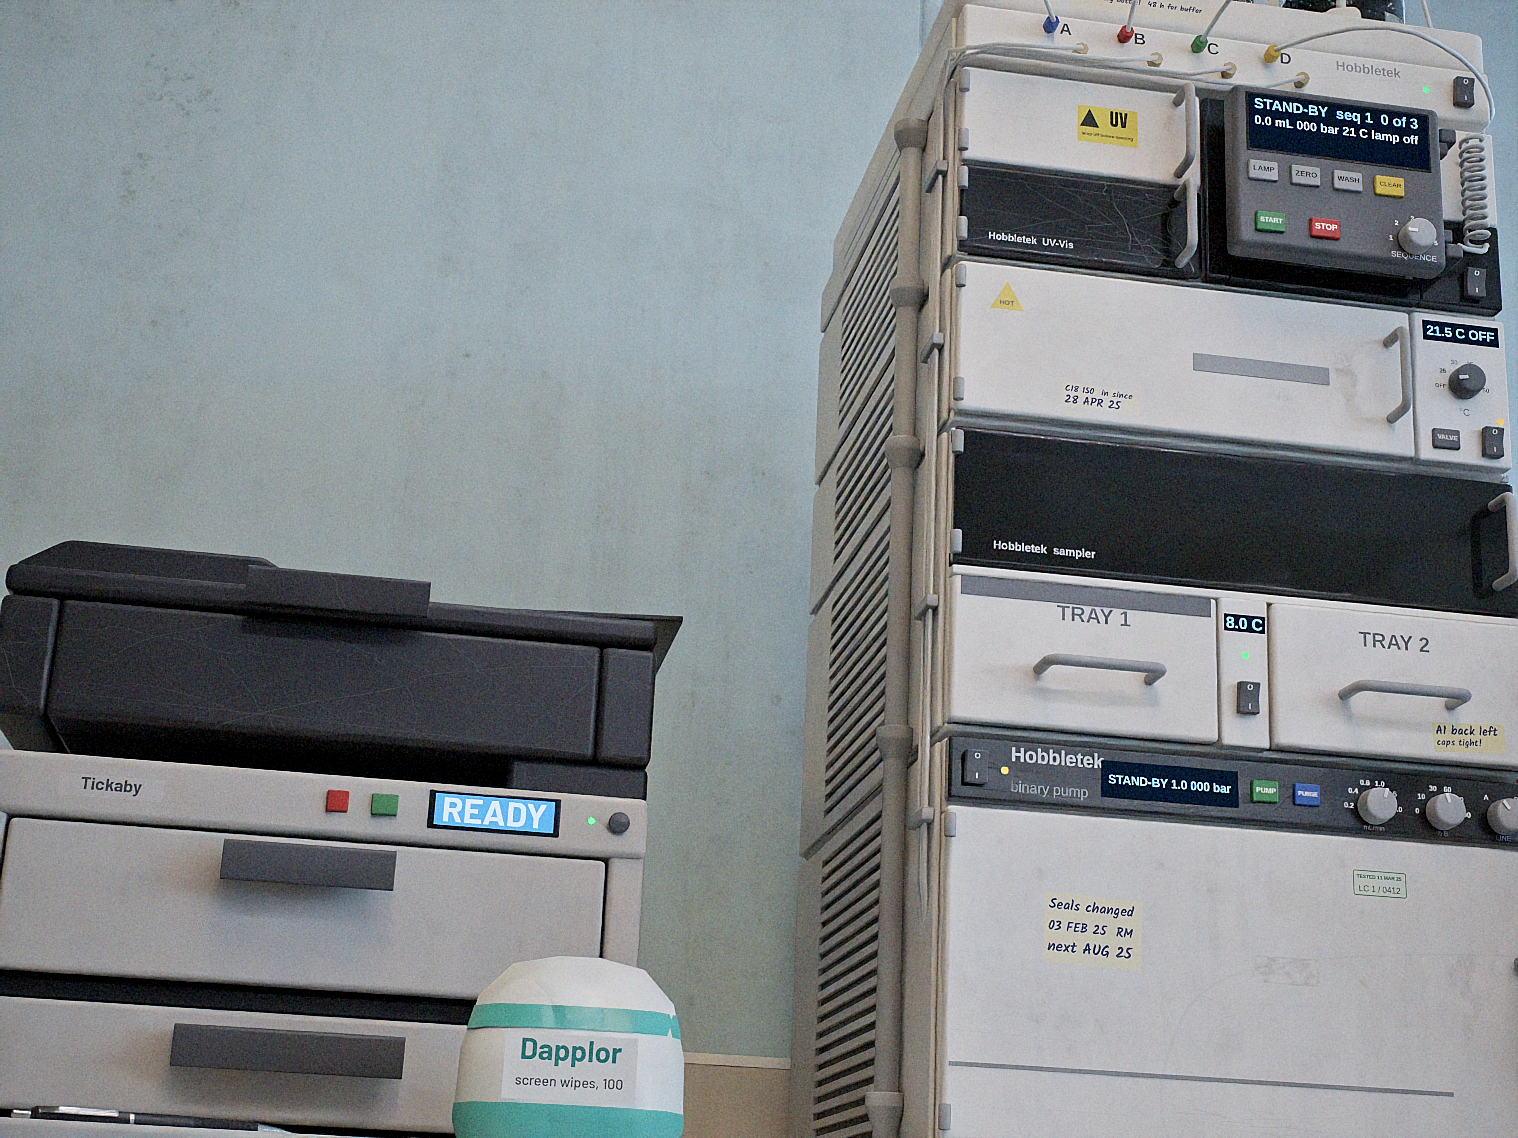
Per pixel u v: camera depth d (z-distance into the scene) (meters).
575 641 1.408
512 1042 1.181
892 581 1.404
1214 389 1.392
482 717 1.378
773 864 1.940
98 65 2.053
